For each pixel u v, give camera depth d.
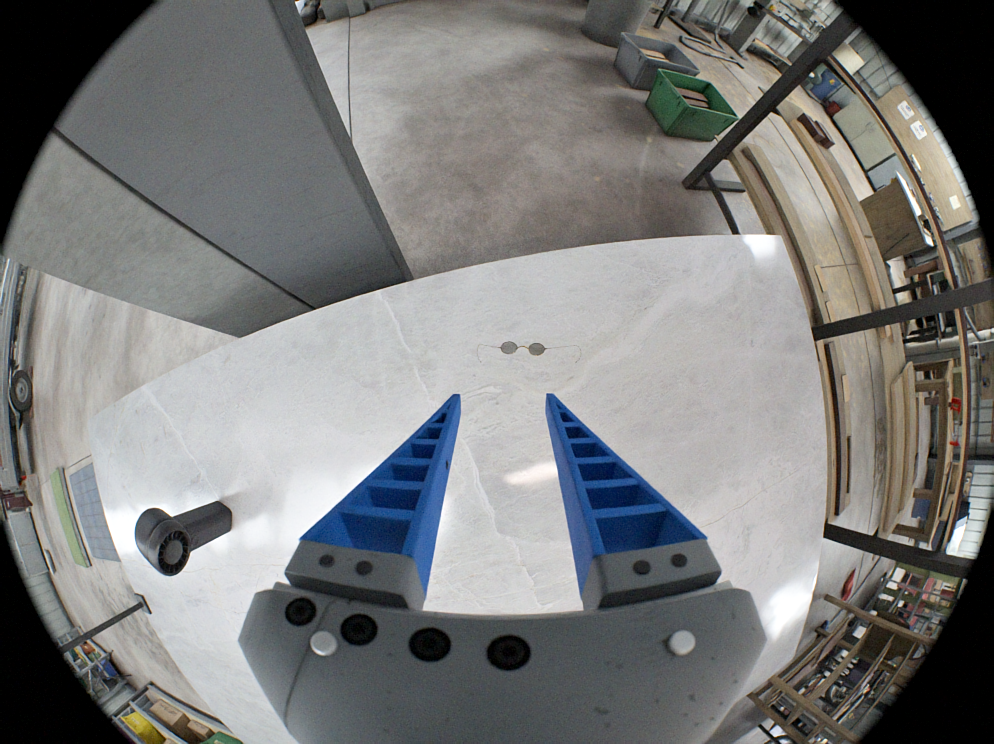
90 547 0.897
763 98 0.597
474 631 0.055
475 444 0.480
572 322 0.498
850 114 1.238
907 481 0.501
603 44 1.388
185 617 0.409
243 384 0.462
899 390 0.534
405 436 0.474
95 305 1.071
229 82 0.110
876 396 1.381
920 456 1.482
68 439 0.973
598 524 0.090
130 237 0.177
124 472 0.422
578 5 1.435
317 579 0.066
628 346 0.501
